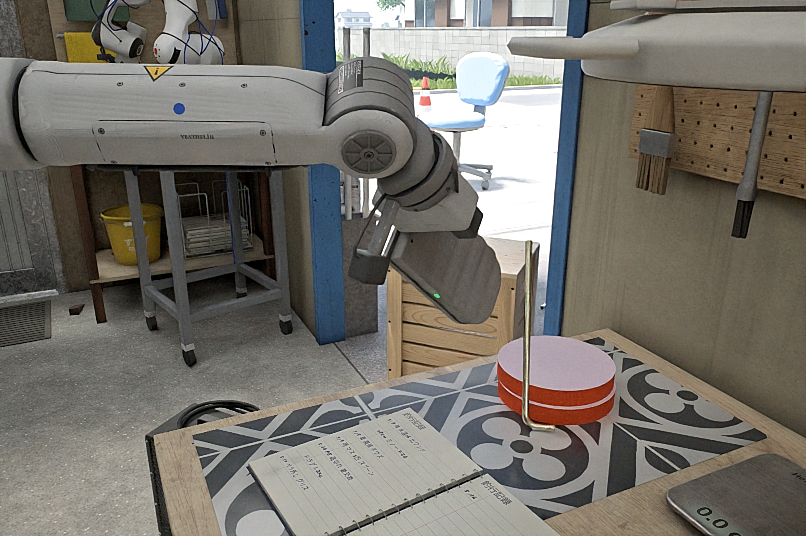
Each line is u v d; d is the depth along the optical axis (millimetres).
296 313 2924
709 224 864
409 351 2233
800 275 760
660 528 636
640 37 232
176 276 2349
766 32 204
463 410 832
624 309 1032
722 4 228
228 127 468
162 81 469
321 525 629
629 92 957
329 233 2507
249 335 2729
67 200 3044
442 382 898
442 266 658
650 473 714
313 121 472
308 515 641
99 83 465
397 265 626
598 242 1064
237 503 669
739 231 754
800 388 781
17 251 3080
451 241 669
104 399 2258
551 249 1169
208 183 3295
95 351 2595
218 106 467
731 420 810
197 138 472
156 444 766
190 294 3152
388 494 670
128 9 2821
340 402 850
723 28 214
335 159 490
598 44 224
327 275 2558
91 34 2570
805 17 209
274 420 811
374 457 728
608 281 1056
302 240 2661
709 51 212
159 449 757
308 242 2587
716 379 890
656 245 952
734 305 847
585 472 715
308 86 486
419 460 723
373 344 2649
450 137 7710
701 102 824
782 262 778
